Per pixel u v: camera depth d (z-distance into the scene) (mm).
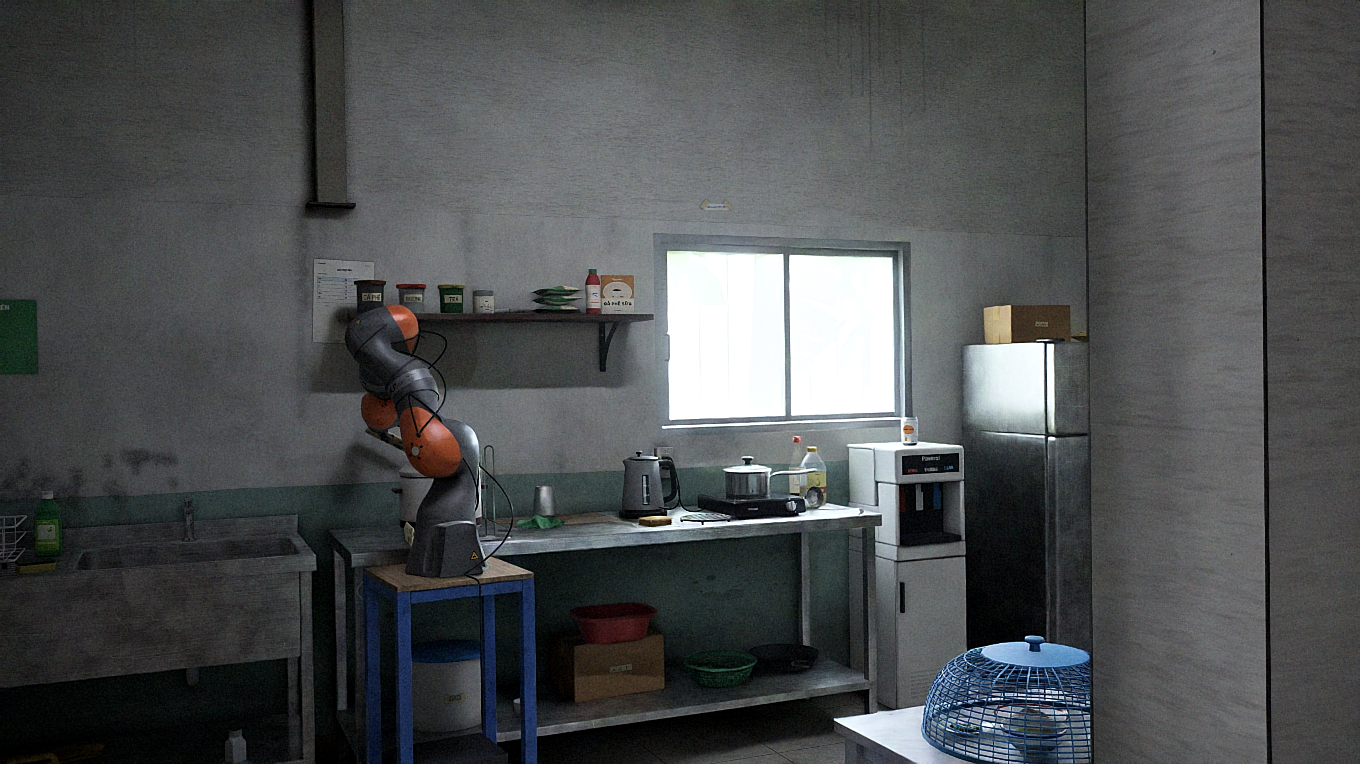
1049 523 4655
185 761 3568
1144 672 777
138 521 3895
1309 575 699
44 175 3781
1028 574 4774
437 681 3802
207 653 3448
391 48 4214
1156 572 766
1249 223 694
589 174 4514
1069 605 4643
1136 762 785
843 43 4960
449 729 3814
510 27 4388
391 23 4214
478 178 4344
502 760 3429
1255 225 691
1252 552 697
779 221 4844
